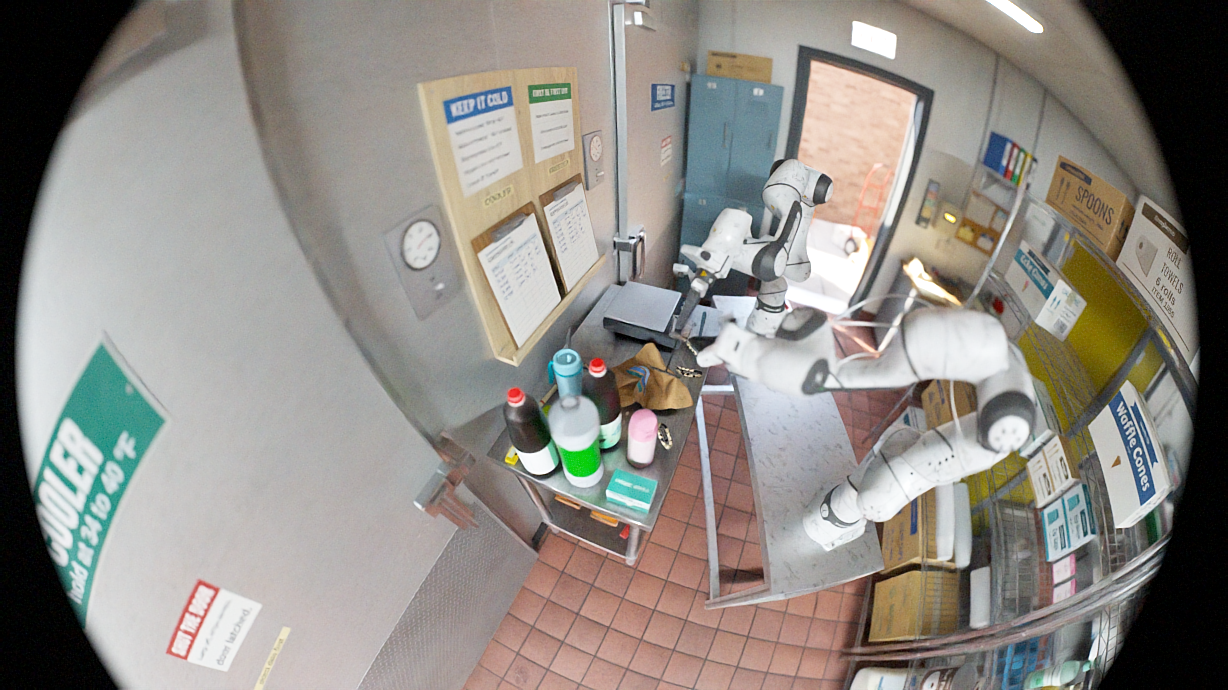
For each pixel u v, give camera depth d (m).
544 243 0.891
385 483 0.526
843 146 3.384
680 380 1.065
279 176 0.254
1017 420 0.214
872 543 0.694
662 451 0.892
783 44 1.450
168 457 0.143
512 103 0.582
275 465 0.306
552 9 0.542
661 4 1.010
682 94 1.535
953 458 0.363
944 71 0.919
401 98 0.371
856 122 3.054
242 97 0.138
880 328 2.330
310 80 0.225
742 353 0.576
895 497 0.452
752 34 1.490
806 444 0.961
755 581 1.301
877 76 1.267
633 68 0.935
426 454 0.625
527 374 1.032
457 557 0.797
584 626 1.212
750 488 1.658
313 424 0.368
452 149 0.502
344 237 0.387
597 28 0.726
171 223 0.120
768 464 0.928
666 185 1.719
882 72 1.221
